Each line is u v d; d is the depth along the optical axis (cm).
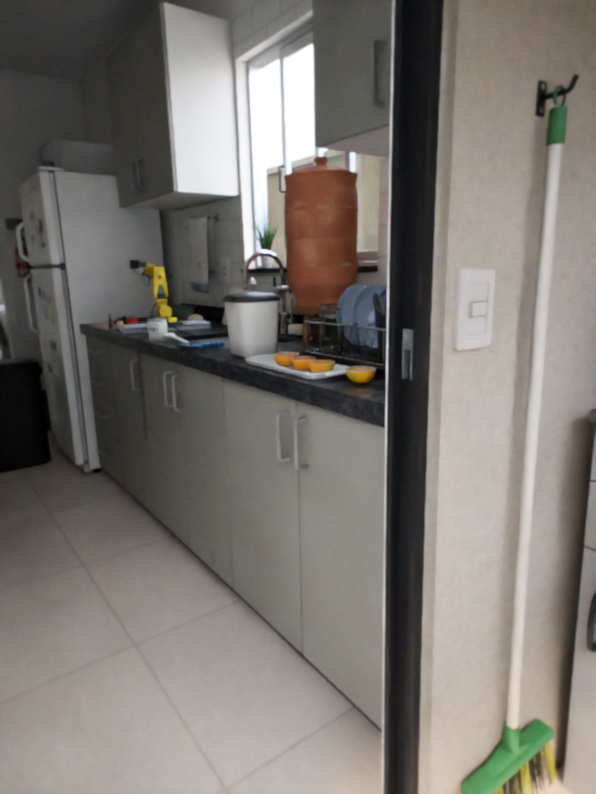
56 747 139.3
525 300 91.9
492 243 84.2
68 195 289.3
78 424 312.2
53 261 290.4
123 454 268.5
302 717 145.9
